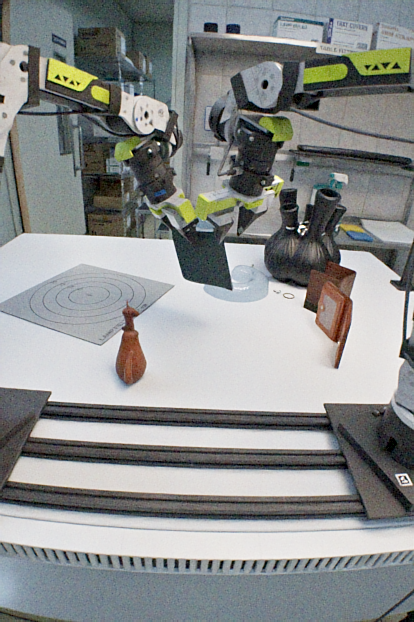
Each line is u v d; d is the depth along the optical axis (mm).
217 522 369
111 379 571
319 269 892
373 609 748
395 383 603
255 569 354
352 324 787
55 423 479
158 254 1127
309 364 641
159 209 590
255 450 437
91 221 3354
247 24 1376
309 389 579
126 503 362
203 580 820
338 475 430
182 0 1325
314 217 858
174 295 865
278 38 1185
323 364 644
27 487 366
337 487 414
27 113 408
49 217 2271
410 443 381
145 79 3994
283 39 1186
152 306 807
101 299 814
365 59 308
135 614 735
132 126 486
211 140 1628
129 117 476
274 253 929
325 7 1322
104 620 714
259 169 478
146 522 364
